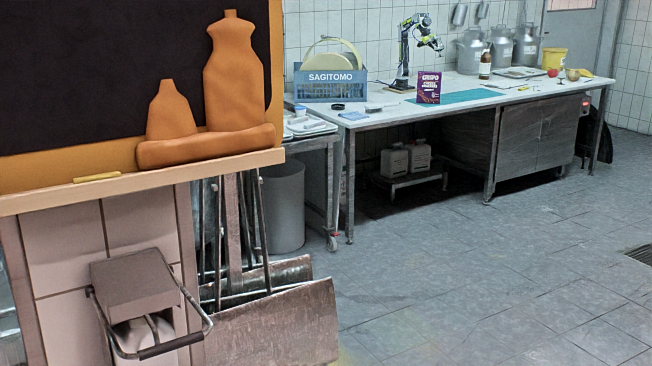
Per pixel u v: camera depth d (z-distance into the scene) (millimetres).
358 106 4016
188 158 776
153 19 719
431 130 5368
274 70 825
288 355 1892
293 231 3788
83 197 701
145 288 757
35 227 741
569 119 4796
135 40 716
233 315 1764
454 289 3414
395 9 4758
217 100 779
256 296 1880
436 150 5478
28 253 746
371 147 5067
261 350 1831
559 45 6144
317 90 4164
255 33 793
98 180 707
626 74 6350
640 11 6095
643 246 3923
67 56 682
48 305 780
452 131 4847
